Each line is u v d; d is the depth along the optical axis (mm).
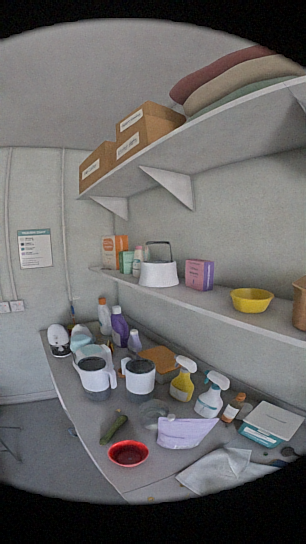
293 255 449
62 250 1325
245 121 287
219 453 273
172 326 990
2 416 1004
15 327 1225
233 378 619
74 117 804
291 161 383
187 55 312
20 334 1244
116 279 938
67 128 920
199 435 323
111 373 591
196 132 377
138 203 1141
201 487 149
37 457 628
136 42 260
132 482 206
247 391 542
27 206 1178
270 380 480
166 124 548
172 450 337
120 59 363
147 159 583
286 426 253
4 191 1092
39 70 374
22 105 603
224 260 682
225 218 651
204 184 702
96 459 307
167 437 343
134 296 1320
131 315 1391
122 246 1173
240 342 623
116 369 856
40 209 1220
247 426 331
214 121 313
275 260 504
